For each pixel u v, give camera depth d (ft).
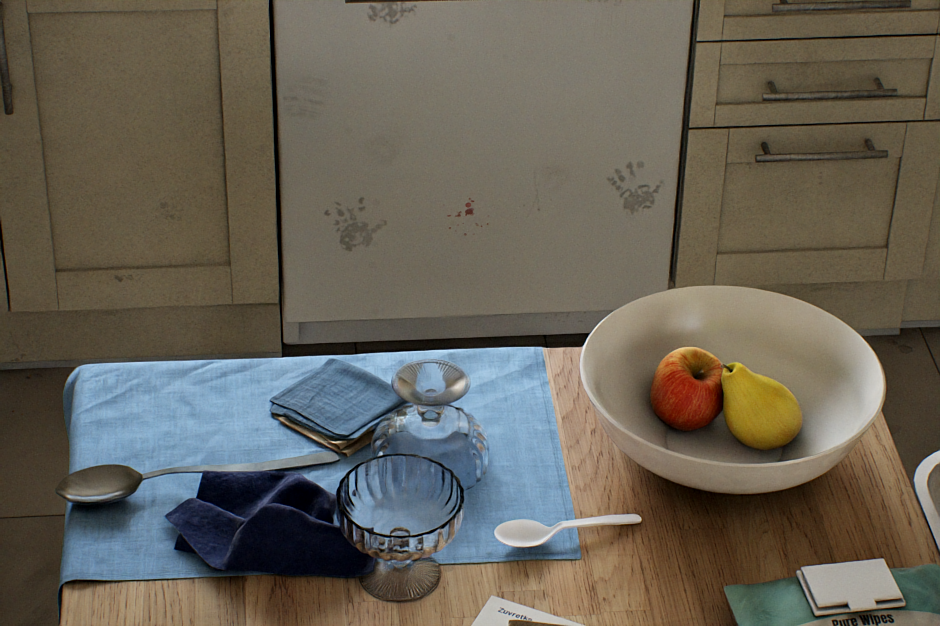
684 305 7.584
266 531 6.842
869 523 7.105
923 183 11.348
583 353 7.264
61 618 6.700
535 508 7.127
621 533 7.043
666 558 6.953
